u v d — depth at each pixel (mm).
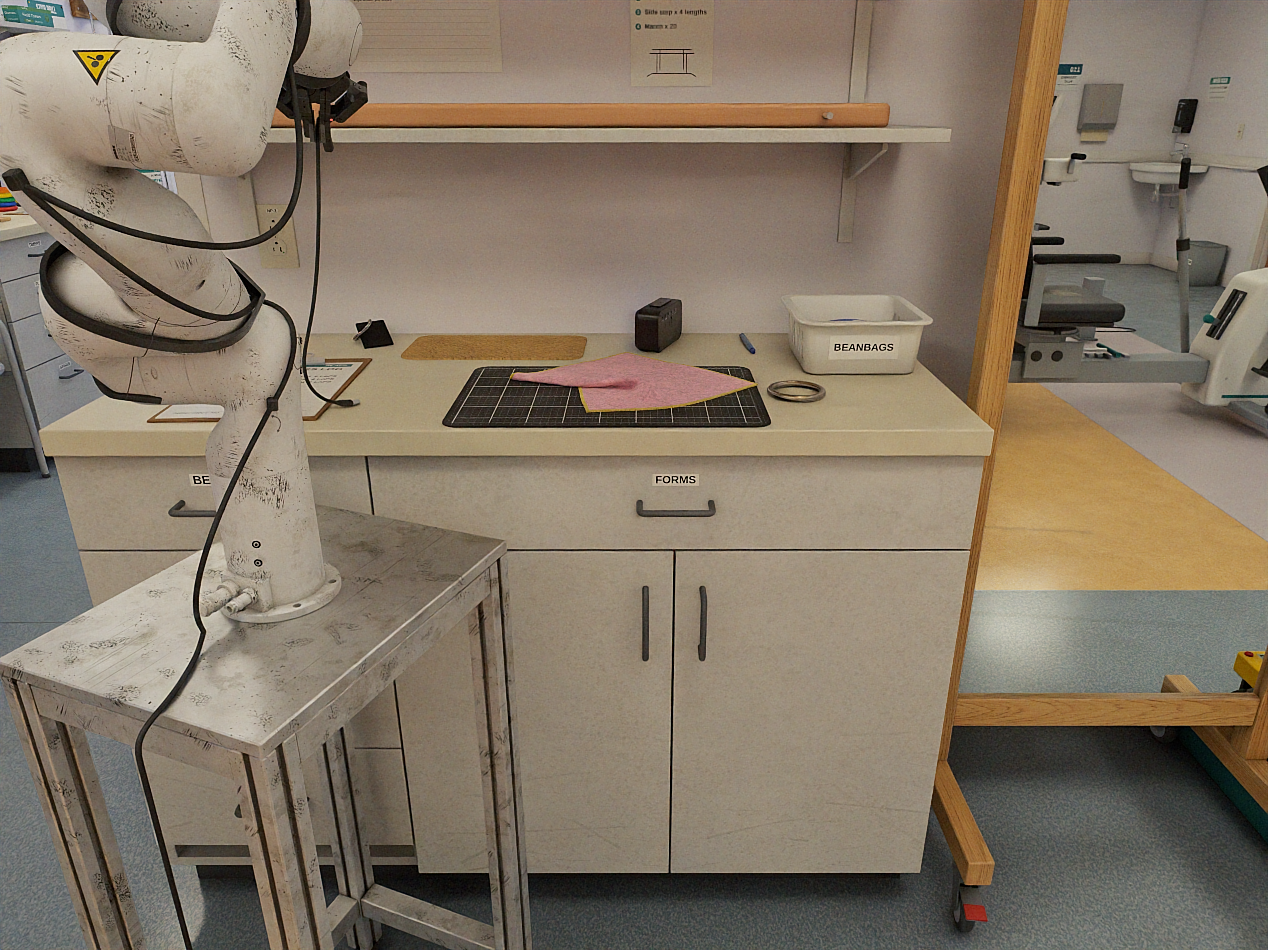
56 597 2564
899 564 1290
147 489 1246
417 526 1133
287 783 791
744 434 1199
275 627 914
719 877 1629
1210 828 1742
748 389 1361
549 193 1614
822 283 1675
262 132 630
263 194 1614
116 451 1208
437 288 1678
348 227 1636
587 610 1319
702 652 1299
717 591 1307
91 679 831
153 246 649
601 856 1499
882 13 1505
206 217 1627
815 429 1199
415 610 944
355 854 1390
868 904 1577
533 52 1527
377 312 1696
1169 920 1545
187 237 670
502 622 1127
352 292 1681
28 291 3306
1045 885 1615
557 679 1365
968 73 1540
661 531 1270
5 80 572
